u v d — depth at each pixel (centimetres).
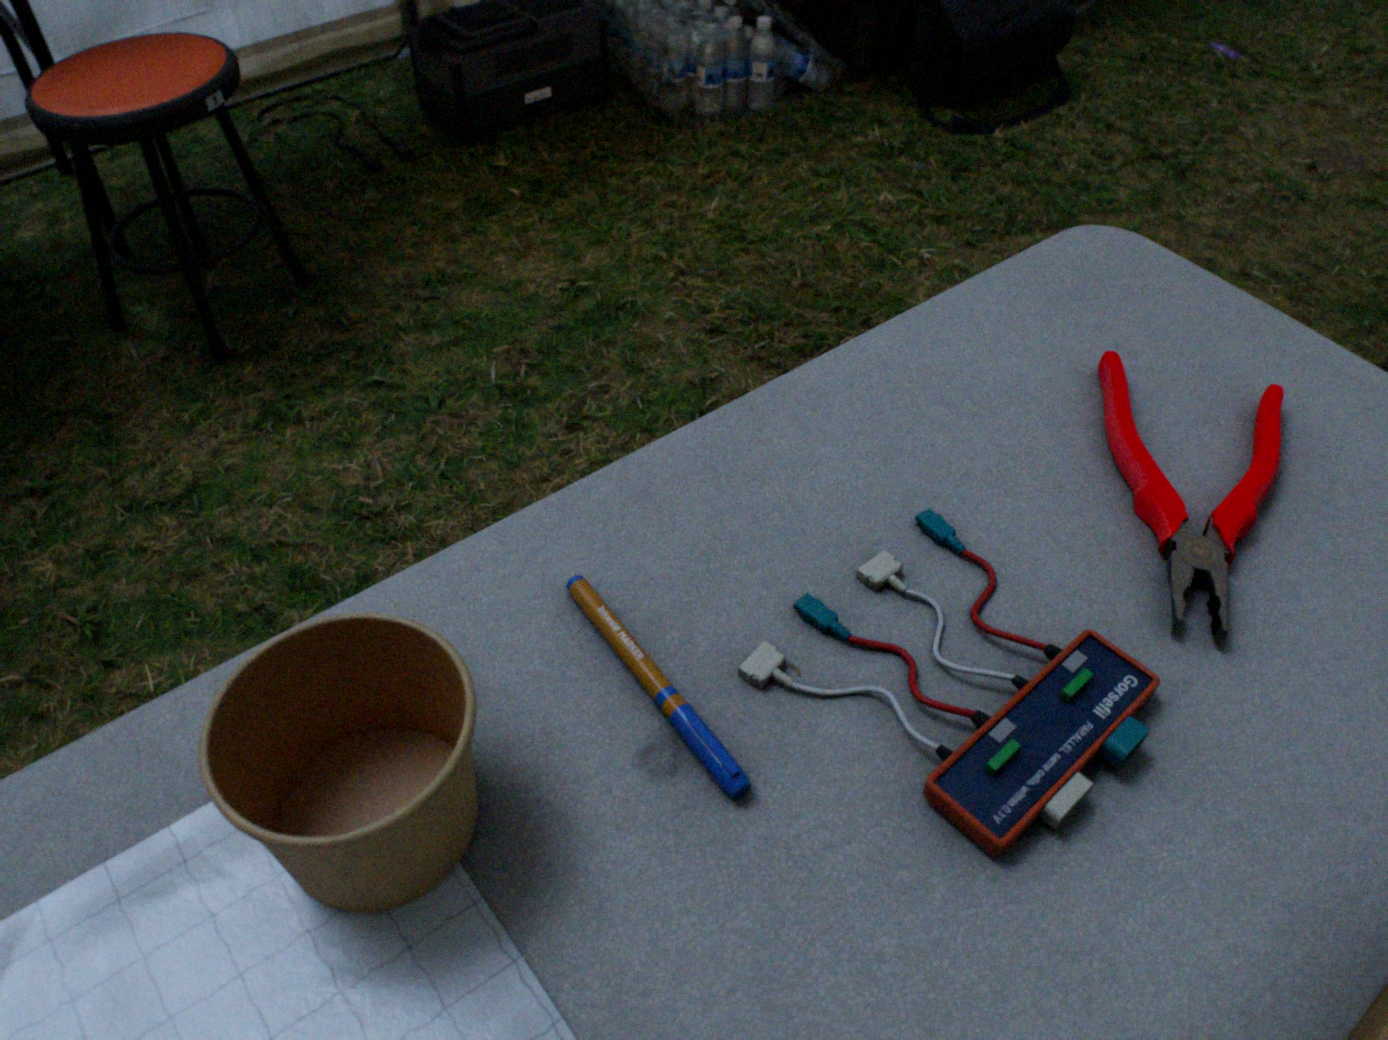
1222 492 56.3
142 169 230.1
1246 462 57.9
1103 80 261.6
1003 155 230.4
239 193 188.5
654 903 40.8
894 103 250.5
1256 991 38.1
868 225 211.0
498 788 44.2
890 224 213.0
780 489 56.4
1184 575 50.4
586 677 48.0
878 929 40.1
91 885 40.9
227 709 38.6
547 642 49.4
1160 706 46.9
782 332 188.1
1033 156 233.0
